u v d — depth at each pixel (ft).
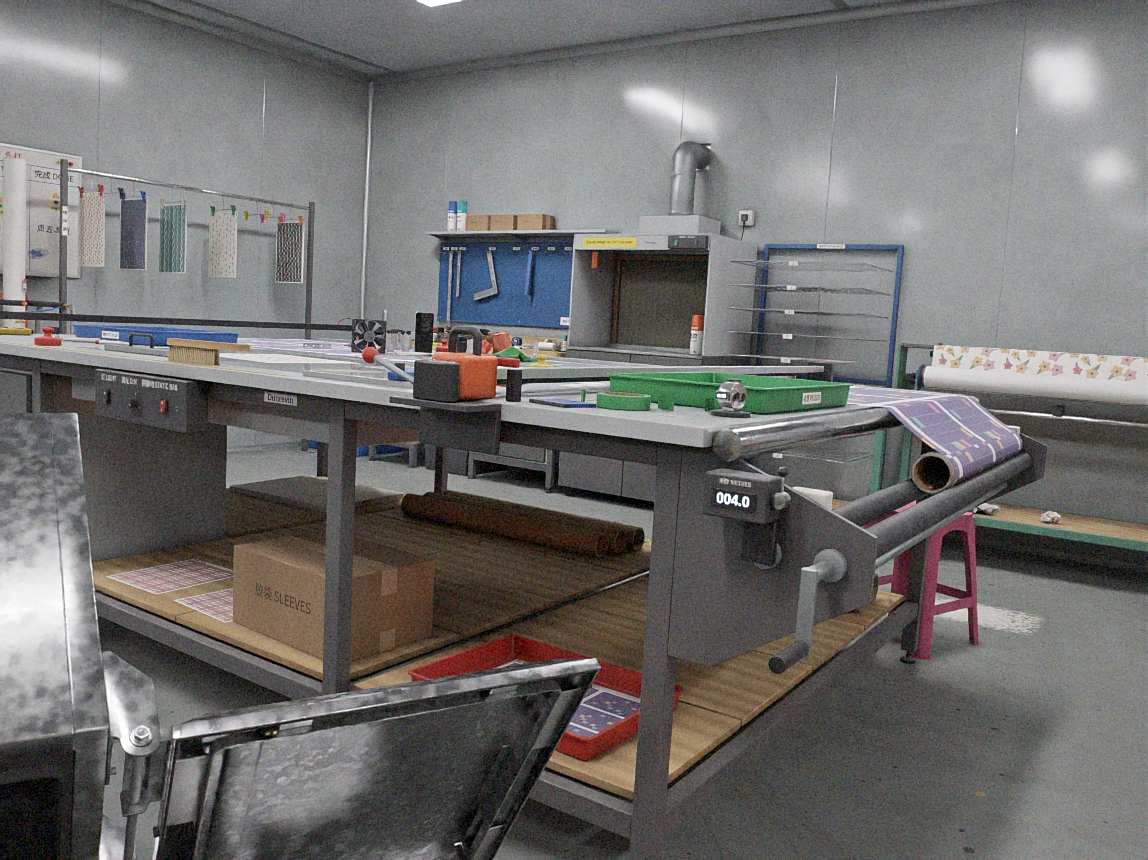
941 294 16.195
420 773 4.161
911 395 8.803
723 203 18.430
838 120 17.036
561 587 9.370
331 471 6.364
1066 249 15.037
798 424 5.292
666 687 4.985
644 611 8.728
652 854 5.078
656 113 19.155
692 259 18.212
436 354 5.323
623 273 19.149
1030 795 6.999
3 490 3.503
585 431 5.006
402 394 5.759
